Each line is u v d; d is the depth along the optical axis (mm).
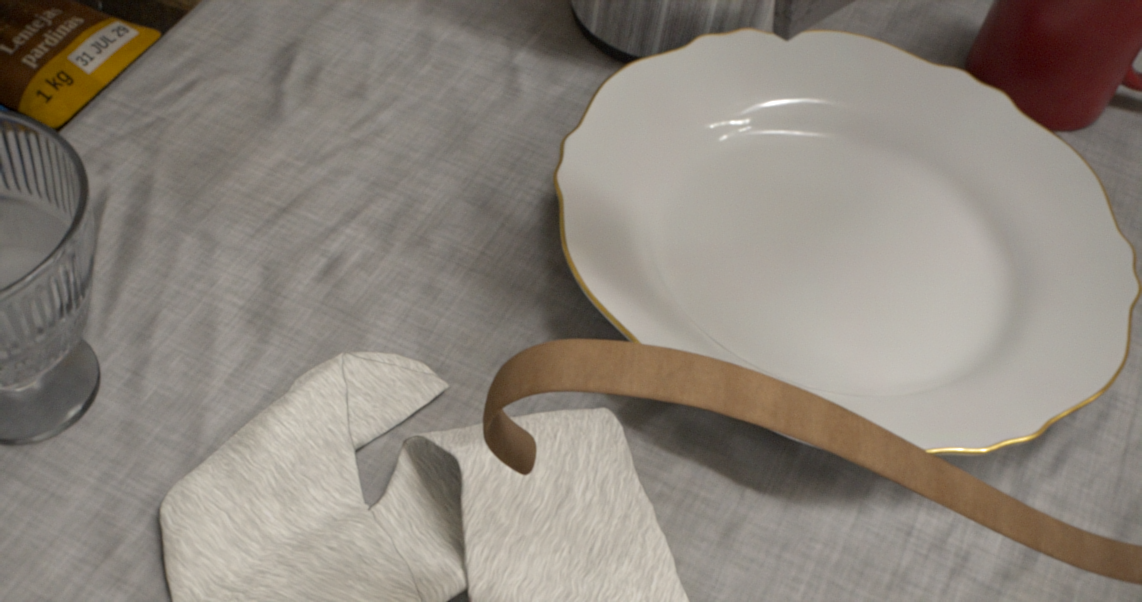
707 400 284
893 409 431
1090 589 420
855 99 523
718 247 489
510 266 488
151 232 490
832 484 439
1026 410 425
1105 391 426
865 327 470
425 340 465
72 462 430
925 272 488
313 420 422
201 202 500
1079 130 553
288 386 451
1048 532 325
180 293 473
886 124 521
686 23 526
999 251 493
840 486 438
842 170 518
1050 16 502
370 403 441
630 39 542
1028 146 501
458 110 536
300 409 421
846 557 423
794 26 247
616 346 290
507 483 401
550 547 412
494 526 402
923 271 488
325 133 525
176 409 444
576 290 482
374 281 480
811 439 290
